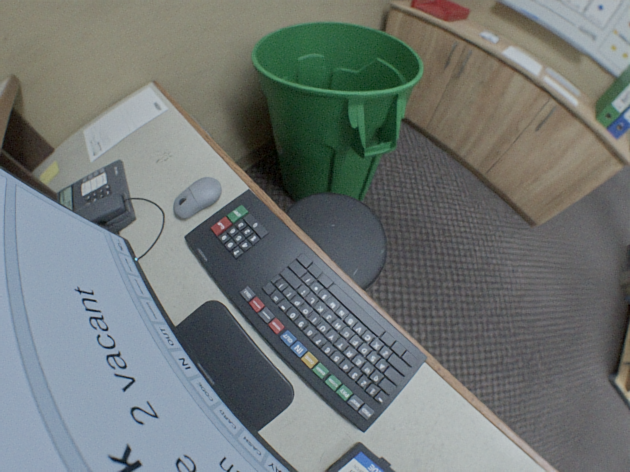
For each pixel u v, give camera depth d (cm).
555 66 91.7
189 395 19.2
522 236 133.1
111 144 53.7
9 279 9.0
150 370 17.3
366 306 38.3
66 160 51.8
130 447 9.5
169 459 11.1
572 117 78.2
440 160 155.8
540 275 121.5
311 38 92.0
